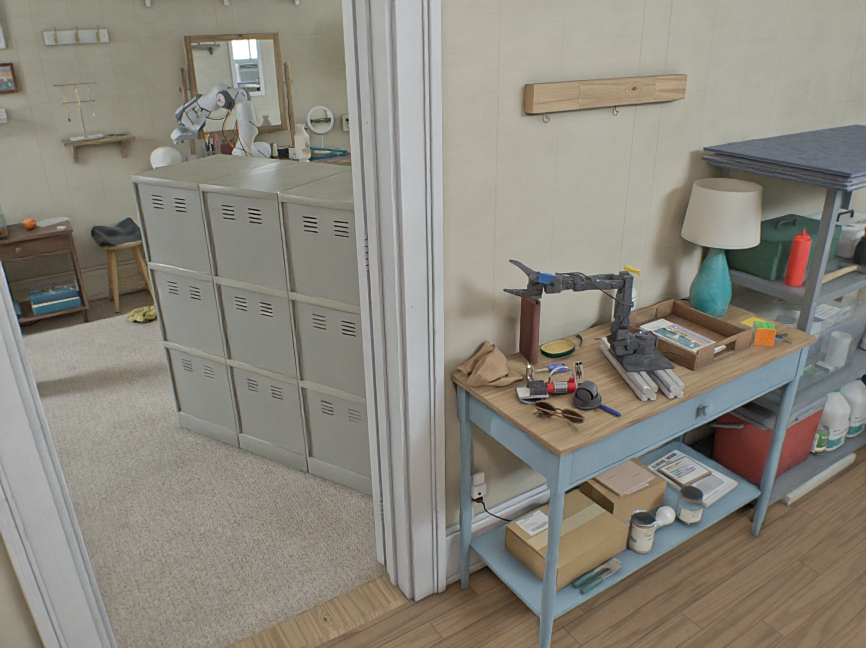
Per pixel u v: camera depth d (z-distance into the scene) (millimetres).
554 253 1986
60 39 3959
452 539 2152
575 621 2079
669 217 2220
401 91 1518
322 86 4964
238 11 4468
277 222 2357
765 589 2175
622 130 1965
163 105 4419
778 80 2293
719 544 2371
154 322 4230
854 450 2742
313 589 2215
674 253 2302
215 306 2687
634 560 2040
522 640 2018
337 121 5122
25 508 1376
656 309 2182
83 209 4371
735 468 2570
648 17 1869
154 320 4258
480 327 1927
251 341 2675
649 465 2442
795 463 2595
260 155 3986
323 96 4994
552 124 1814
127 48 4187
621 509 2165
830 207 1963
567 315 2111
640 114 1983
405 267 1691
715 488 2314
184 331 2863
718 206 2025
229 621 2096
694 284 2216
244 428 2911
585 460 1638
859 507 2528
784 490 2479
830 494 2603
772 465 2265
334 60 4944
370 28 1519
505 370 1809
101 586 2229
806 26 2278
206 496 2661
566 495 2184
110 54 4147
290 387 2664
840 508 2526
